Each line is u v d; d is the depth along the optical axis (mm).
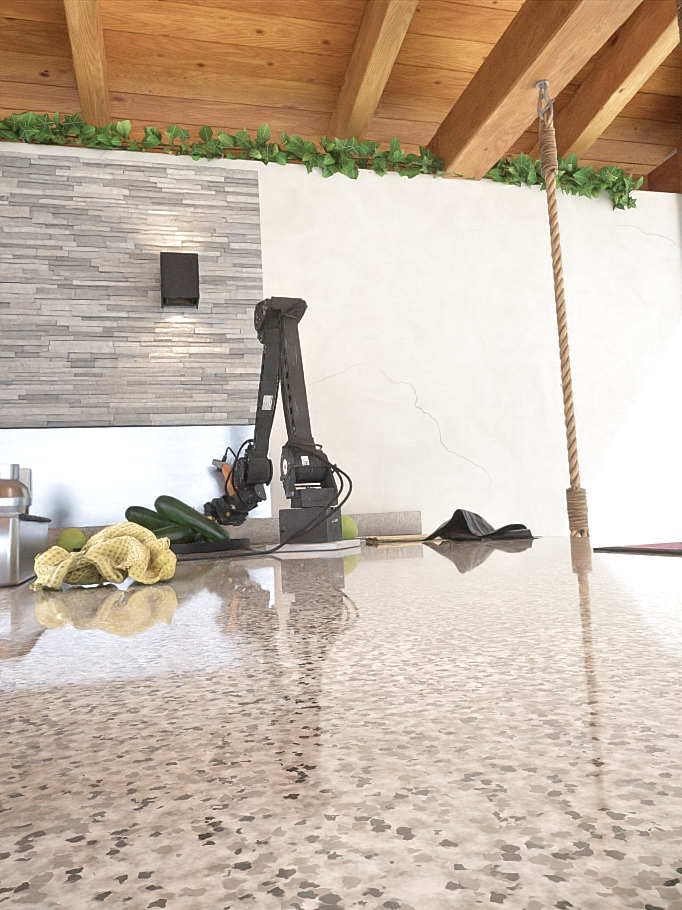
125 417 1950
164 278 1902
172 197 2051
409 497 2155
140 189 2028
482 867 105
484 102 1975
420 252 2250
